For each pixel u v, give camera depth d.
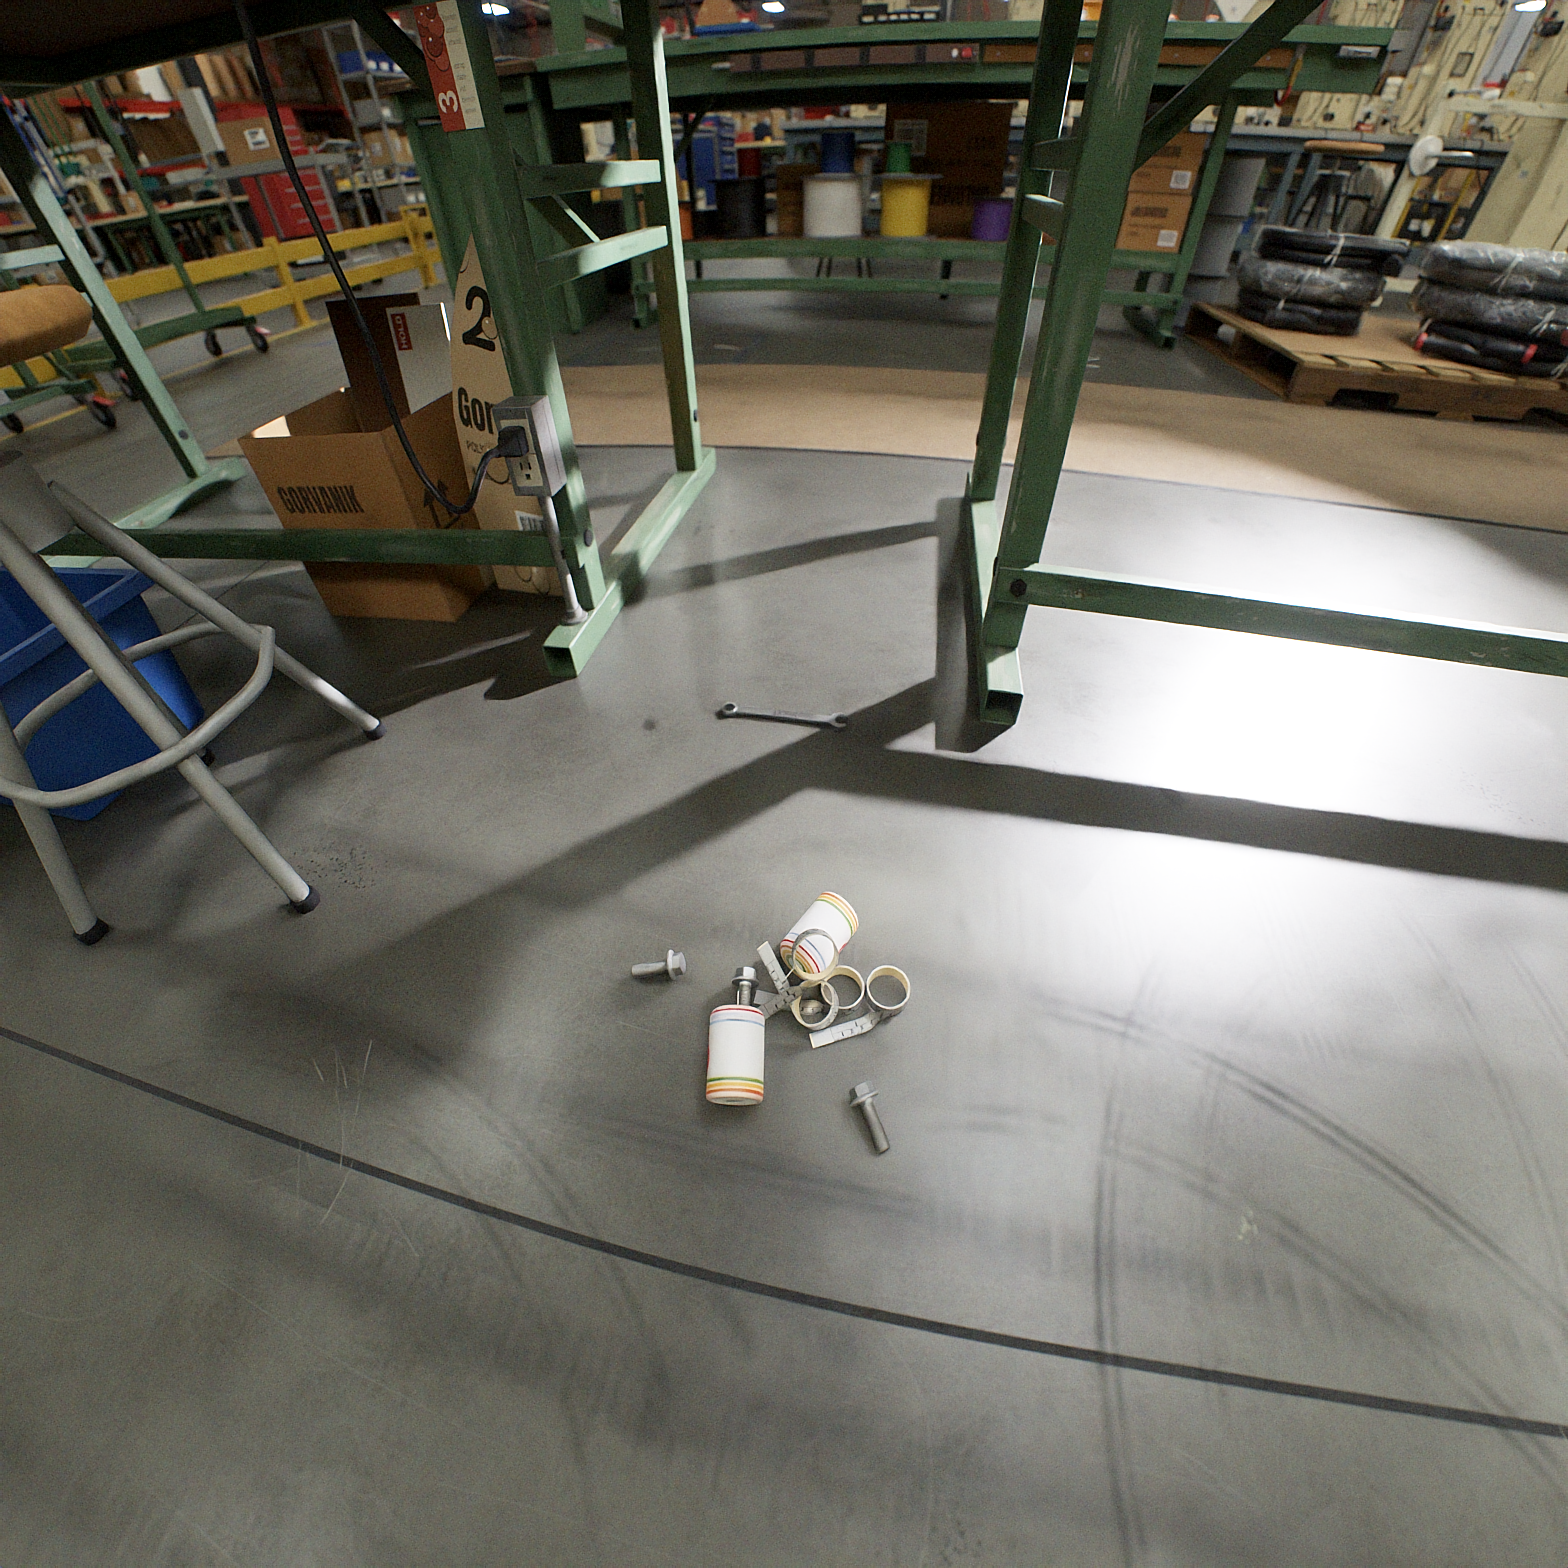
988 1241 0.442
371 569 0.987
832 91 2.471
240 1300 0.418
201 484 1.548
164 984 0.593
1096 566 1.102
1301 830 0.687
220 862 0.702
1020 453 0.684
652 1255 0.444
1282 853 0.666
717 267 4.150
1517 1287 0.394
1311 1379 0.373
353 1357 0.398
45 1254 0.432
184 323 2.691
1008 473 1.399
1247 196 2.277
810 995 0.581
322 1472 0.357
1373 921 0.603
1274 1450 0.351
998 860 0.675
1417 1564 0.311
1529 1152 0.451
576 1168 0.484
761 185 2.427
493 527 1.017
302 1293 0.422
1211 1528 0.330
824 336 2.430
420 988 0.591
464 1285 0.429
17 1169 0.473
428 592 1.000
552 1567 0.331
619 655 0.946
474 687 0.910
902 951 0.608
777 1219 0.459
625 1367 0.398
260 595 1.154
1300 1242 0.425
